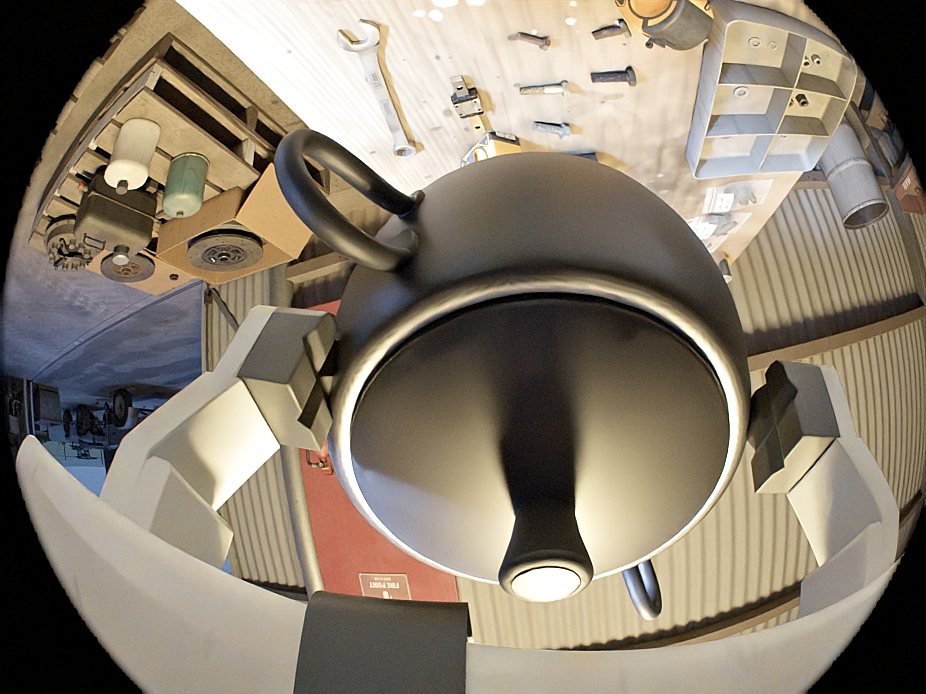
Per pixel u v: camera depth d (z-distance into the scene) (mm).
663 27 253
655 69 391
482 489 73
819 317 1680
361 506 90
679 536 88
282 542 2279
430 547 88
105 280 2183
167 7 624
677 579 1684
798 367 61
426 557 94
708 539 1682
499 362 65
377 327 69
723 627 1489
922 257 1308
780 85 335
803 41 239
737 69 351
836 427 52
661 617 1666
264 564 2294
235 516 2386
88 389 5096
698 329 64
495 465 70
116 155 772
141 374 4839
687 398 66
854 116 1338
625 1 276
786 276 1750
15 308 1721
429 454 72
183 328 3512
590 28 334
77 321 2607
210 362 2547
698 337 65
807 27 220
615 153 569
